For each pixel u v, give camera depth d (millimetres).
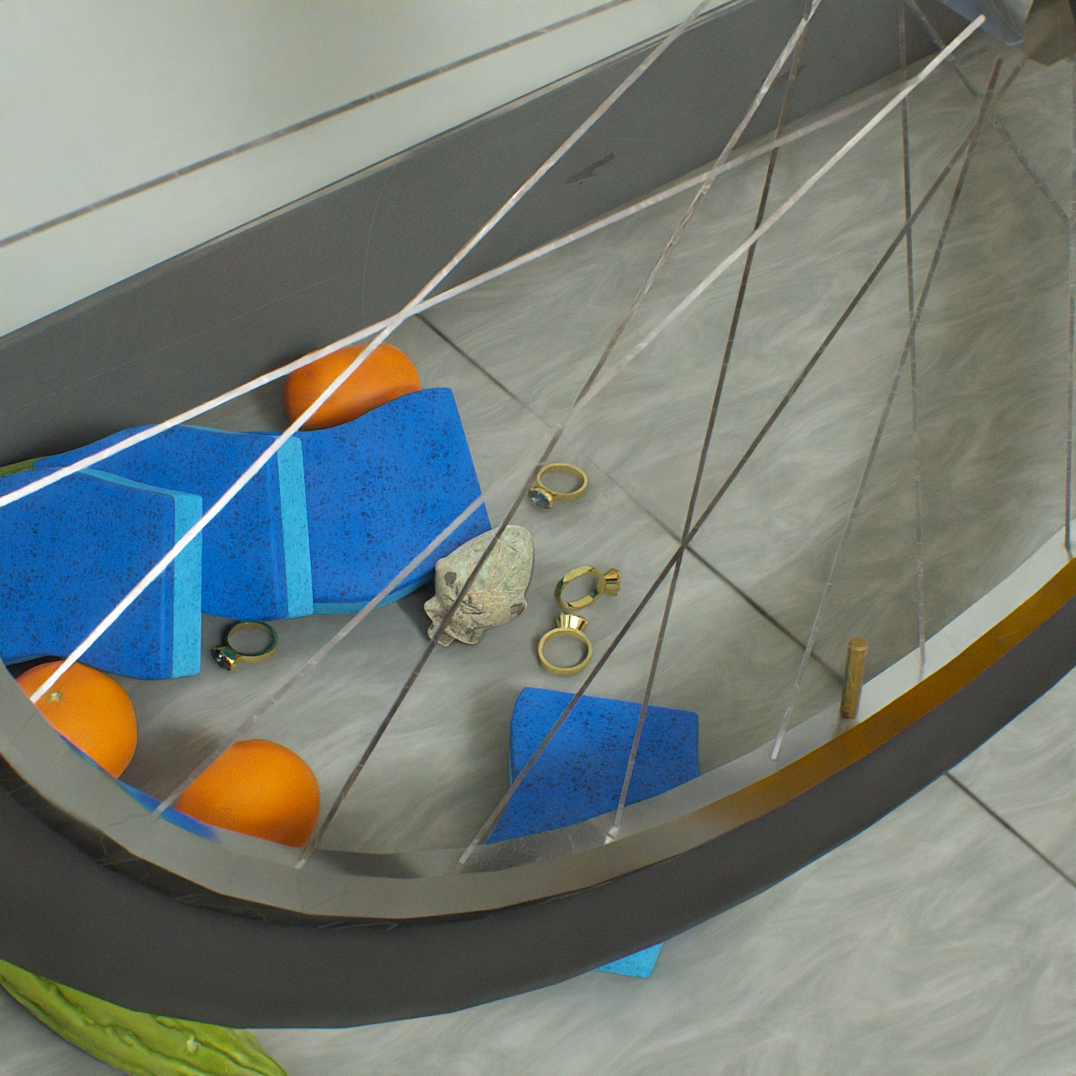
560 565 1061
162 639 961
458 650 1029
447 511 1031
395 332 1156
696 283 1181
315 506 1023
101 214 1027
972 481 1097
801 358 1147
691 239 1202
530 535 1014
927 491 1093
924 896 951
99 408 1078
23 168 989
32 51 960
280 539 976
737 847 865
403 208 1124
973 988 924
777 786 867
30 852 632
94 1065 898
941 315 1168
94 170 1012
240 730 676
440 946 780
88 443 1085
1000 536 1075
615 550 1067
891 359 1148
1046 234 1208
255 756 922
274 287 1102
